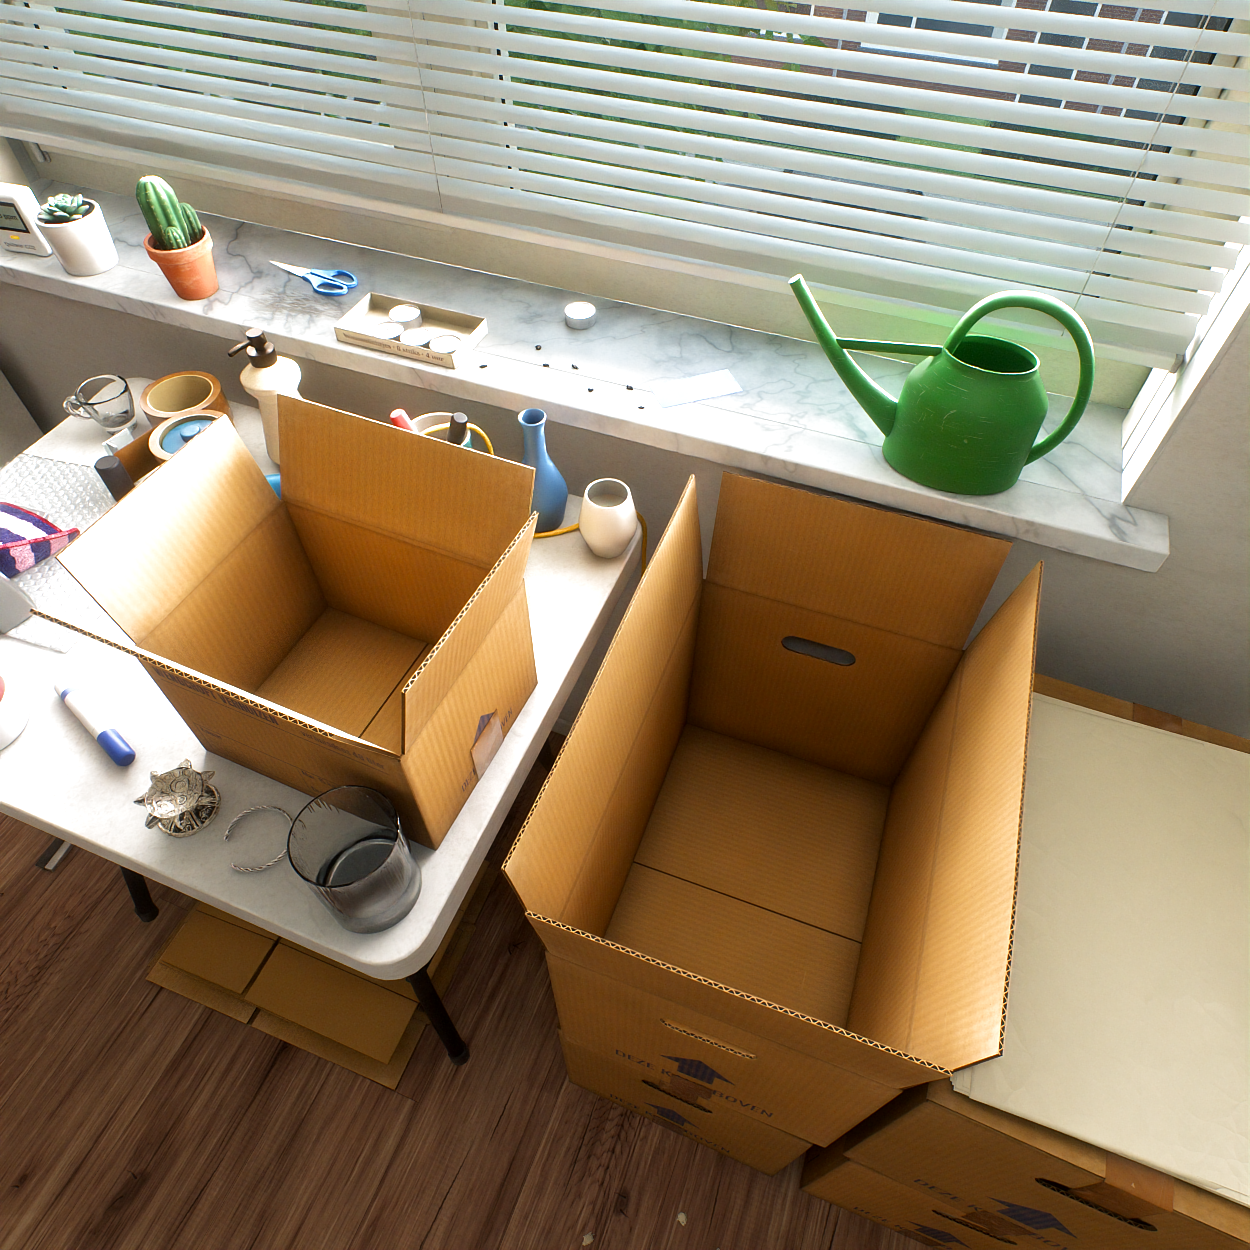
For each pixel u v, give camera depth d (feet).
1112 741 2.877
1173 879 2.571
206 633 2.473
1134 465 2.778
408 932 2.293
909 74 2.312
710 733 4.163
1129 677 3.337
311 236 3.926
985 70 2.287
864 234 2.724
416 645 2.893
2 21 3.635
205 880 2.384
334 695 2.762
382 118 2.994
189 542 2.335
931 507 2.856
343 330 3.327
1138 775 2.795
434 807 2.313
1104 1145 2.131
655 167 2.756
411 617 2.816
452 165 3.053
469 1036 4.304
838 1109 2.592
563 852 2.414
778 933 3.548
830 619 3.267
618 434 3.138
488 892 4.674
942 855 2.565
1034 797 2.744
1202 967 2.408
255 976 4.380
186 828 2.466
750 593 3.323
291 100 3.085
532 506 3.113
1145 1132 2.147
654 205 2.870
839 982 3.423
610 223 2.958
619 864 3.341
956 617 3.050
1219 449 2.544
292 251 3.837
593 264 3.488
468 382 3.228
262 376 3.169
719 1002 2.070
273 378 3.176
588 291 3.592
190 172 3.470
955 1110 2.202
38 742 2.666
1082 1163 2.127
